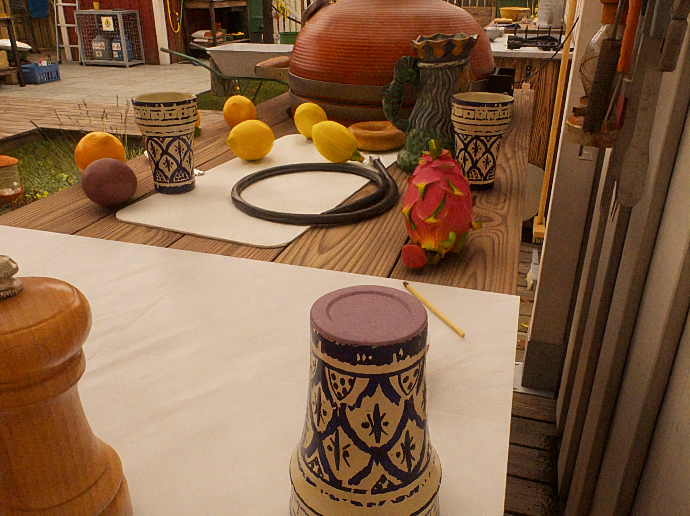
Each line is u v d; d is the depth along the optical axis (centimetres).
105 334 47.5
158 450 35.8
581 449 121.3
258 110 129.4
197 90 686.2
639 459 81.5
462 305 52.0
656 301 77.9
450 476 34.1
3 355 22.7
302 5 705.3
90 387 41.3
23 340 23.0
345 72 108.6
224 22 1023.0
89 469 28.0
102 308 51.2
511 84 115.2
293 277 56.7
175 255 61.1
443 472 34.3
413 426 27.3
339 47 108.8
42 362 23.6
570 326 177.8
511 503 146.4
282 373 42.9
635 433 80.1
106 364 43.8
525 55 255.7
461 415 38.8
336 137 87.2
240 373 42.9
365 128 100.8
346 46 108.1
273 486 33.3
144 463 34.9
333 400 26.4
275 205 74.1
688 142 72.8
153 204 74.3
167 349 45.6
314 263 59.8
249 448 36.0
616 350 101.1
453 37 86.2
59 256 60.8
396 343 24.9
